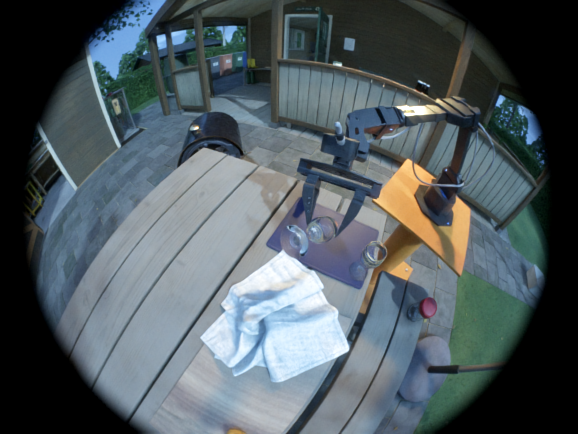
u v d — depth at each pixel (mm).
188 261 400
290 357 271
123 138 2472
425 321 880
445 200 479
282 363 257
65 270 829
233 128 1298
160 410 145
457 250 447
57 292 641
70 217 1265
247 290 356
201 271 388
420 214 541
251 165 623
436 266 1147
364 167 1859
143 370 204
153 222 464
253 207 510
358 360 477
